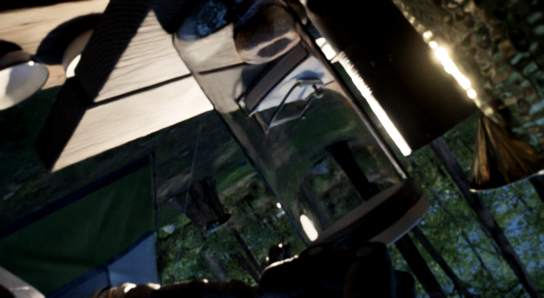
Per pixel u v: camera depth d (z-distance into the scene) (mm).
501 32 259
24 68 852
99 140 514
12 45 786
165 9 338
